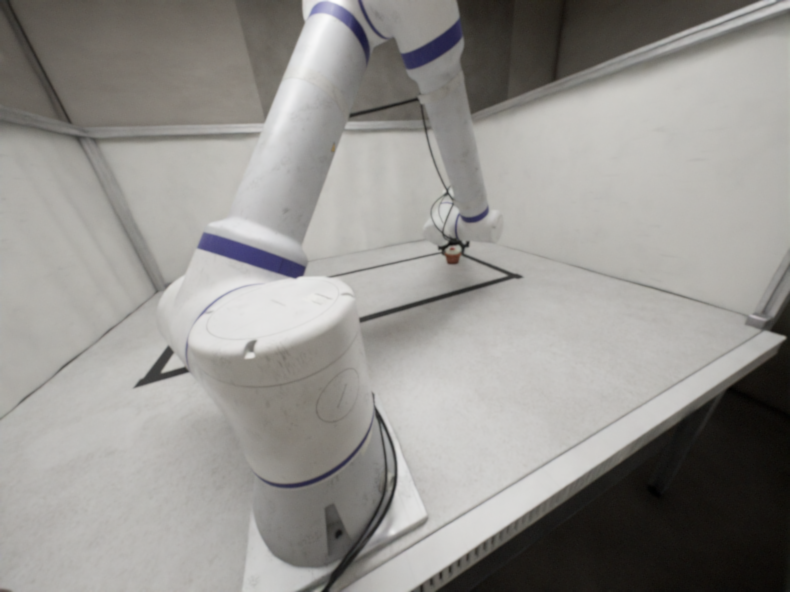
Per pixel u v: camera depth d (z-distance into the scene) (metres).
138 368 0.652
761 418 1.103
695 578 0.710
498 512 0.320
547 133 1.005
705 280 0.695
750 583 0.694
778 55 0.523
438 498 0.337
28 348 0.616
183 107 1.043
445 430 0.424
